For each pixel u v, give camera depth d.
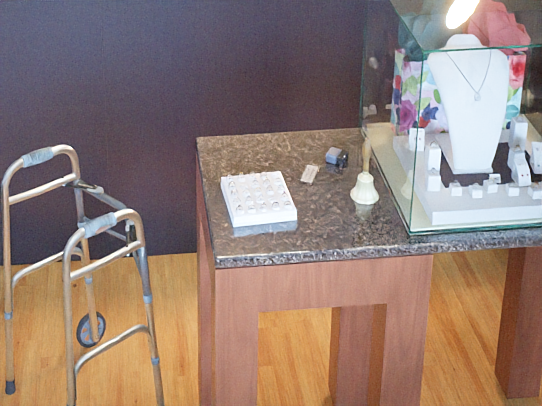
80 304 3.843
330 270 2.516
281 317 3.754
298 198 2.709
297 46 3.828
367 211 2.647
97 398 3.398
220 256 2.482
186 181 3.997
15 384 3.465
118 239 4.066
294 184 2.772
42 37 3.728
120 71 3.803
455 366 3.505
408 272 2.538
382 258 2.516
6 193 3.146
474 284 3.909
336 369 3.247
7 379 3.407
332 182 2.777
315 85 3.894
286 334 3.669
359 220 2.611
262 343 3.628
